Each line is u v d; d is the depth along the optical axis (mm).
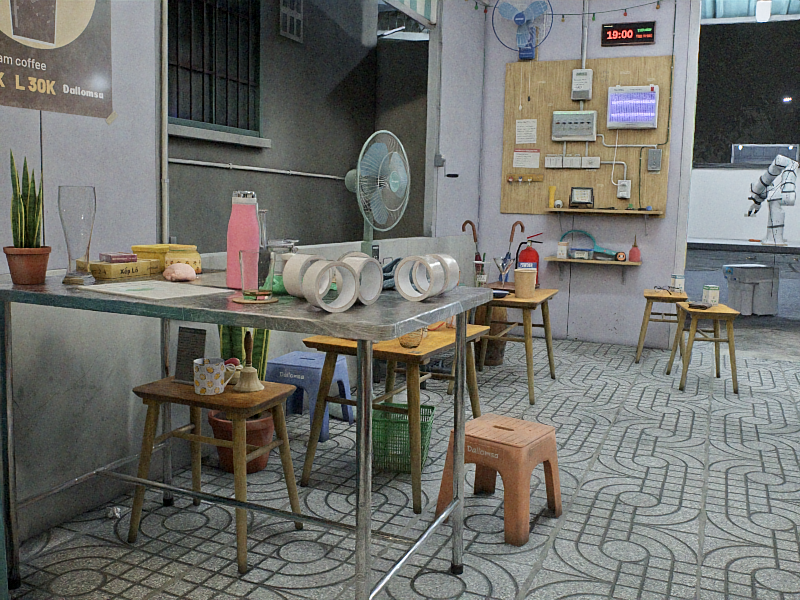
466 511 2248
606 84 4947
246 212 1613
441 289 1595
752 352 4919
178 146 3705
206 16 3807
